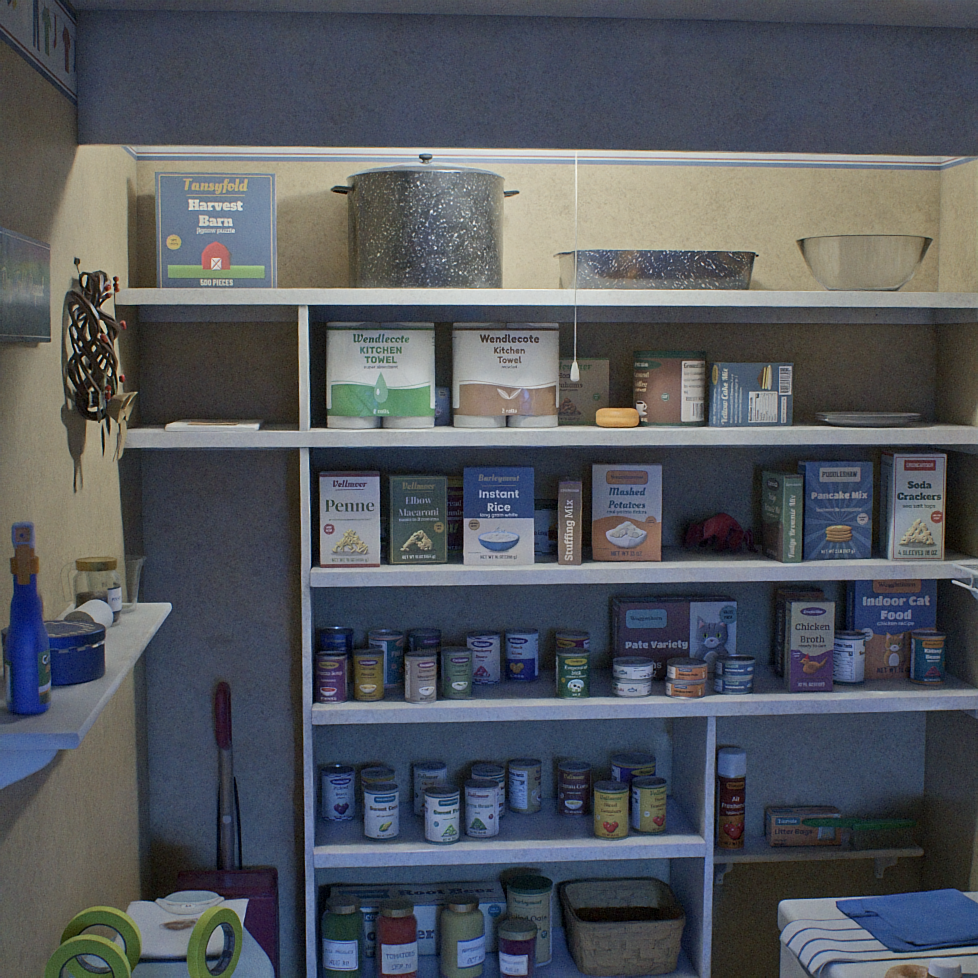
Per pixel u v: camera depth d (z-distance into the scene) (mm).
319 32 2676
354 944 3303
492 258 3213
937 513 3302
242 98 2675
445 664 3288
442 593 3552
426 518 3263
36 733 1688
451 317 3474
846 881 3706
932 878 3644
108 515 2985
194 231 3243
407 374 3205
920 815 3707
